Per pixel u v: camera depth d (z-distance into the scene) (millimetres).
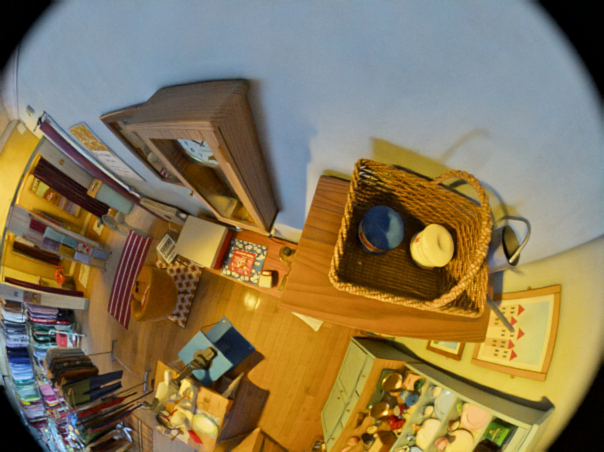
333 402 1395
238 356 1851
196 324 1984
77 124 507
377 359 1094
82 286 2097
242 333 1955
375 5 115
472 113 197
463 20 68
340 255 290
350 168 498
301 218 980
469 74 140
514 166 216
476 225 325
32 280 964
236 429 1485
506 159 220
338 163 496
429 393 669
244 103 355
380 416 828
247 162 478
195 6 136
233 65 275
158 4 107
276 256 1450
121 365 1686
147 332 1917
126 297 2068
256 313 2031
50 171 1029
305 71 267
